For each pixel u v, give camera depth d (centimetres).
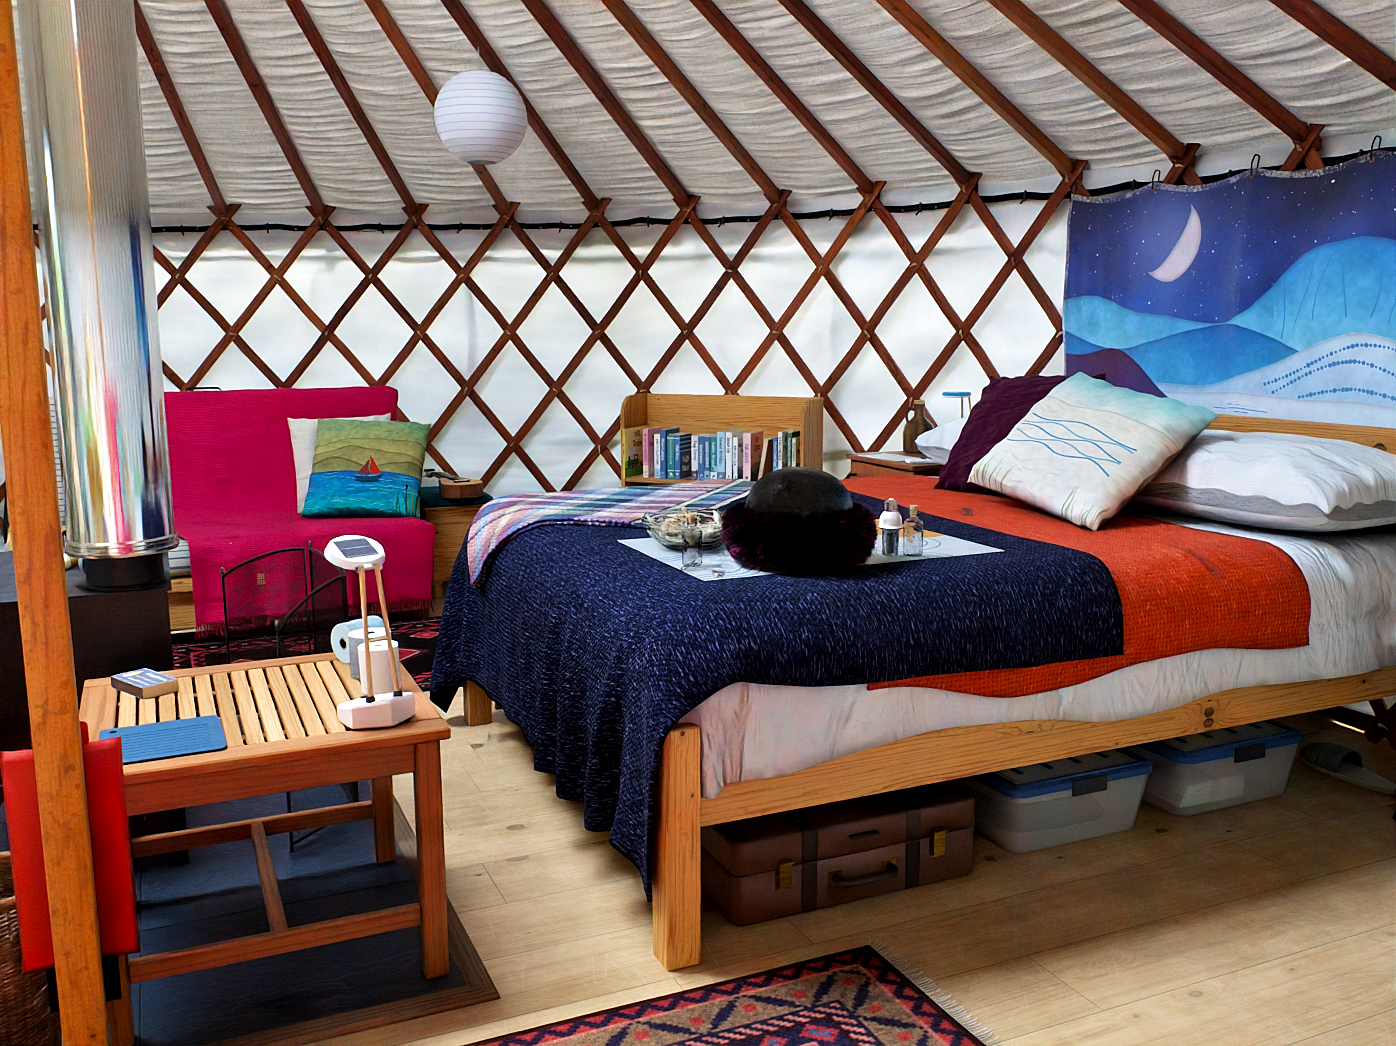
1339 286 304.2
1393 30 269.0
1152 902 231.3
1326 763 295.5
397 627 440.3
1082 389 311.0
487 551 296.4
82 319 225.7
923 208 445.7
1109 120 363.4
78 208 222.4
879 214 456.6
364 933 198.5
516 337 536.5
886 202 458.0
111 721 200.4
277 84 451.6
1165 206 356.9
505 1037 187.2
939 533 268.4
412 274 542.8
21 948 169.4
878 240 462.7
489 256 536.6
